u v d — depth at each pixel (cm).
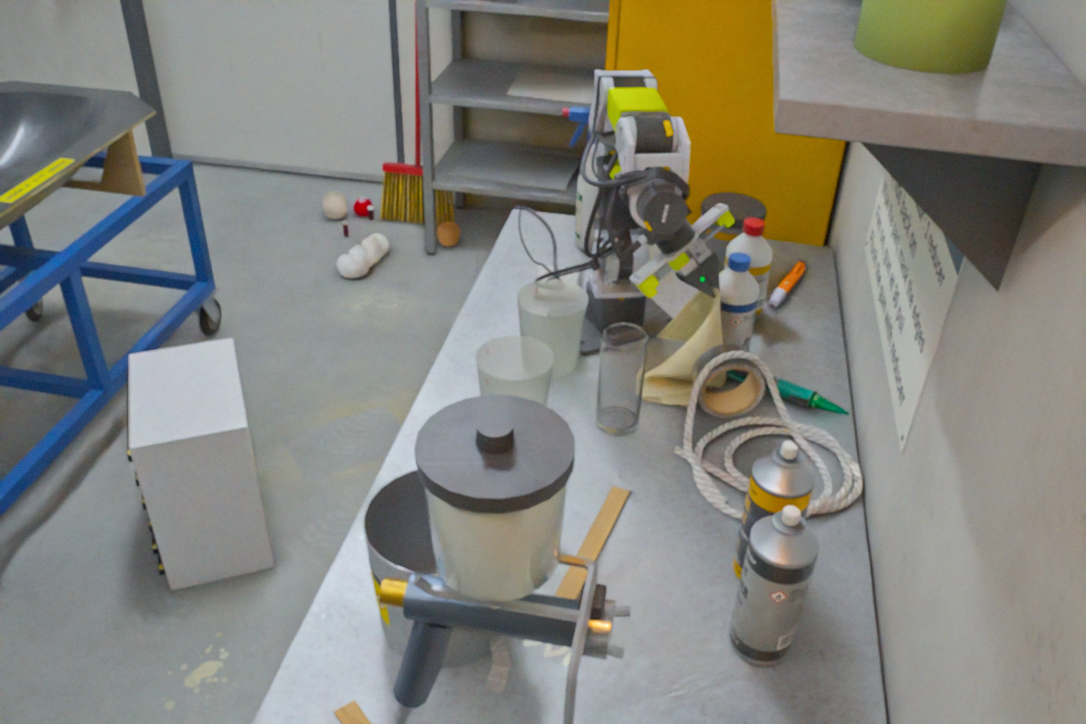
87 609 213.0
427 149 330.2
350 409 276.5
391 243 361.3
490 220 379.7
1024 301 73.0
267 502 243.6
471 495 54.4
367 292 331.1
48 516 236.6
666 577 108.6
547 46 346.4
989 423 77.4
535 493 55.0
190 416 202.8
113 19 374.0
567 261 169.4
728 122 176.8
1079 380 60.9
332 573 107.6
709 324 131.7
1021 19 80.4
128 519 236.8
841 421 133.5
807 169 178.8
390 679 96.1
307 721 91.7
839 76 65.3
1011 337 74.9
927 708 82.8
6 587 217.2
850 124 61.2
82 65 388.3
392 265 347.3
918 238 110.5
